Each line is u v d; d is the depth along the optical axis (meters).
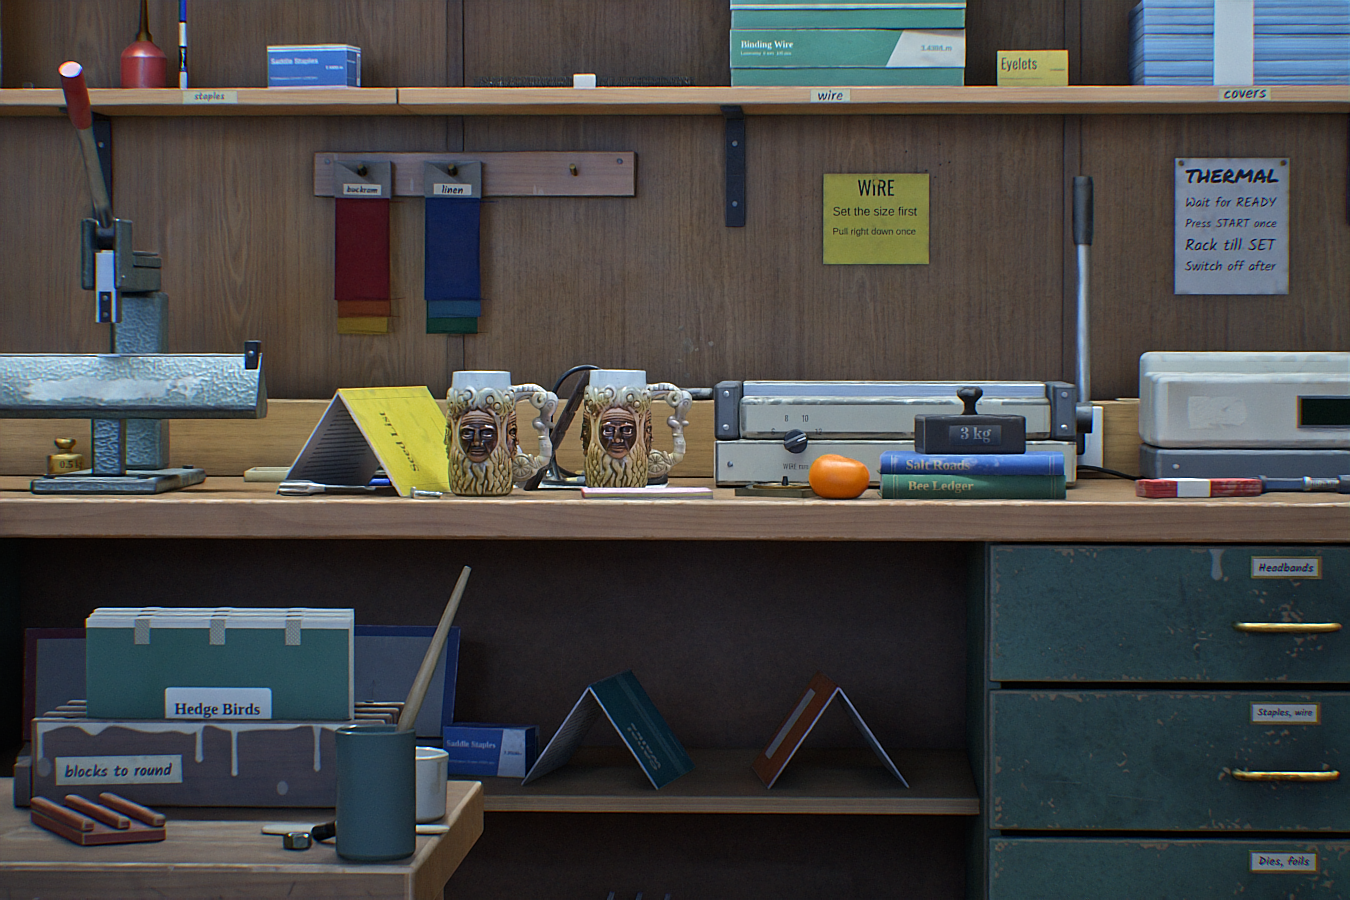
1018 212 4.618
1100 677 3.965
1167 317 4.613
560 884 4.631
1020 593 3.966
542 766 4.268
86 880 2.458
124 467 4.165
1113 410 4.496
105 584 4.646
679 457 4.171
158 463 4.319
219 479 4.477
